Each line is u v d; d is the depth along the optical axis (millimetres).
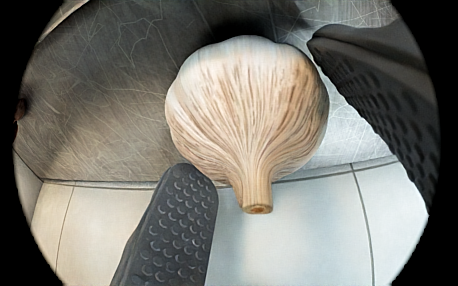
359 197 123
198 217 66
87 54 71
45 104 91
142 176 151
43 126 108
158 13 62
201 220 66
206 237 62
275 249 116
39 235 139
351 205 121
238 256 118
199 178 80
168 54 76
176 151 125
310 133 54
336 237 110
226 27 67
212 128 52
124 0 55
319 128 55
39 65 67
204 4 60
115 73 81
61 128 110
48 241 134
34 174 186
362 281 80
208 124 52
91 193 174
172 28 67
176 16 63
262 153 52
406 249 78
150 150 125
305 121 51
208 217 69
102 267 118
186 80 52
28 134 116
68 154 135
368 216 111
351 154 123
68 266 115
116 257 125
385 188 119
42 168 167
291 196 139
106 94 91
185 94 53
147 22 64
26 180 164
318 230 117
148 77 85
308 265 103
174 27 67
